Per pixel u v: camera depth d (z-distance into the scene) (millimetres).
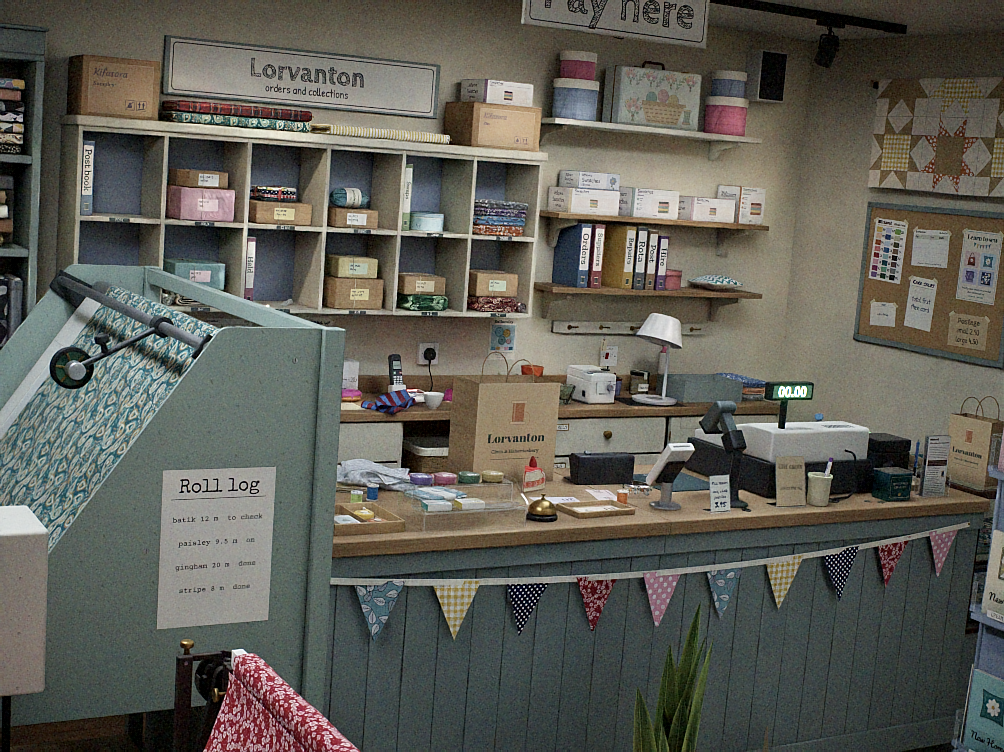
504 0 5752
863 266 6226
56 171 5020
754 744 4265
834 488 4439
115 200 5127
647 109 5906
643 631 3994
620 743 4019
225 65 5231
